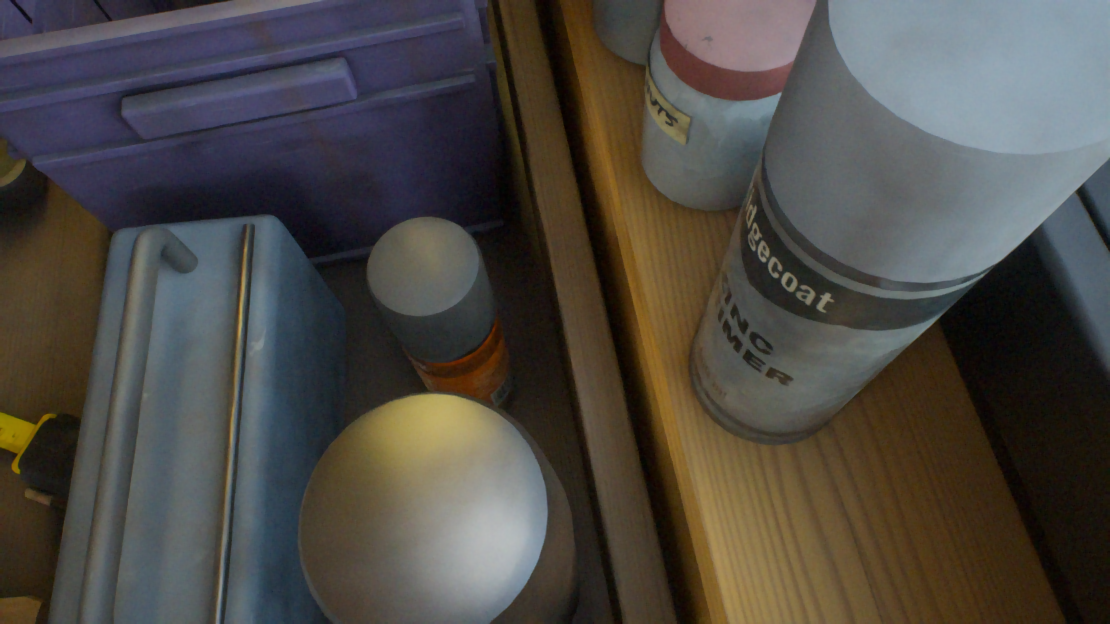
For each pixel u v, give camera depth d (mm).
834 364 228
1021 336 244
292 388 377
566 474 451
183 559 316
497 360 398
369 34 333
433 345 340
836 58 144
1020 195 143
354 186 434
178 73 329
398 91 371
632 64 396
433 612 182
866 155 148
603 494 351
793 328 217
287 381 371
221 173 400
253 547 320
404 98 372
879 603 290
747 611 290
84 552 319
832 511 304
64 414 412
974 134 135
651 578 336
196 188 406
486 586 184
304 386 395
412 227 329
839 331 207
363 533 189
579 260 400
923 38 143
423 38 346
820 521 302
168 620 307
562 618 313
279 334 367
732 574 296
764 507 305
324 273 508
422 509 190
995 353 259
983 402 307
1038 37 142
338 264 511
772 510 305
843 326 203
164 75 328
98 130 355
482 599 183
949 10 145
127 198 402
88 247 521
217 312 361
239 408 336
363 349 486
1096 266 223
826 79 148
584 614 420
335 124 385
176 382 347
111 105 343
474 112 399
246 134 378
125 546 319
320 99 350
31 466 392
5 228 529
